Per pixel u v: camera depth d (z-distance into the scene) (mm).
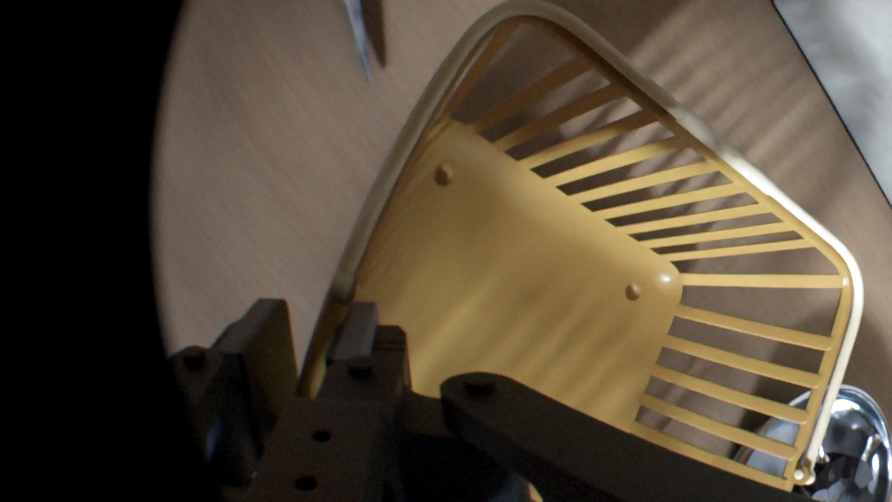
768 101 277
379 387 61
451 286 163
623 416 206
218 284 100
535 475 57
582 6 202
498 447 59
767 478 172
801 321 295
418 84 156
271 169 117
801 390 295
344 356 68
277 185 118
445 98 97
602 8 209
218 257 101
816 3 272
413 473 61
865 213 335
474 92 172
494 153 169
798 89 293
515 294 181
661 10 230
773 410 183
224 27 97
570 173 172
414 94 155
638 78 128
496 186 175
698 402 245
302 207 125
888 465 312
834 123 314
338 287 76
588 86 206
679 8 237
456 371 162
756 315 272
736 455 240
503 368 176
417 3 152
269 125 115
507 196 179
